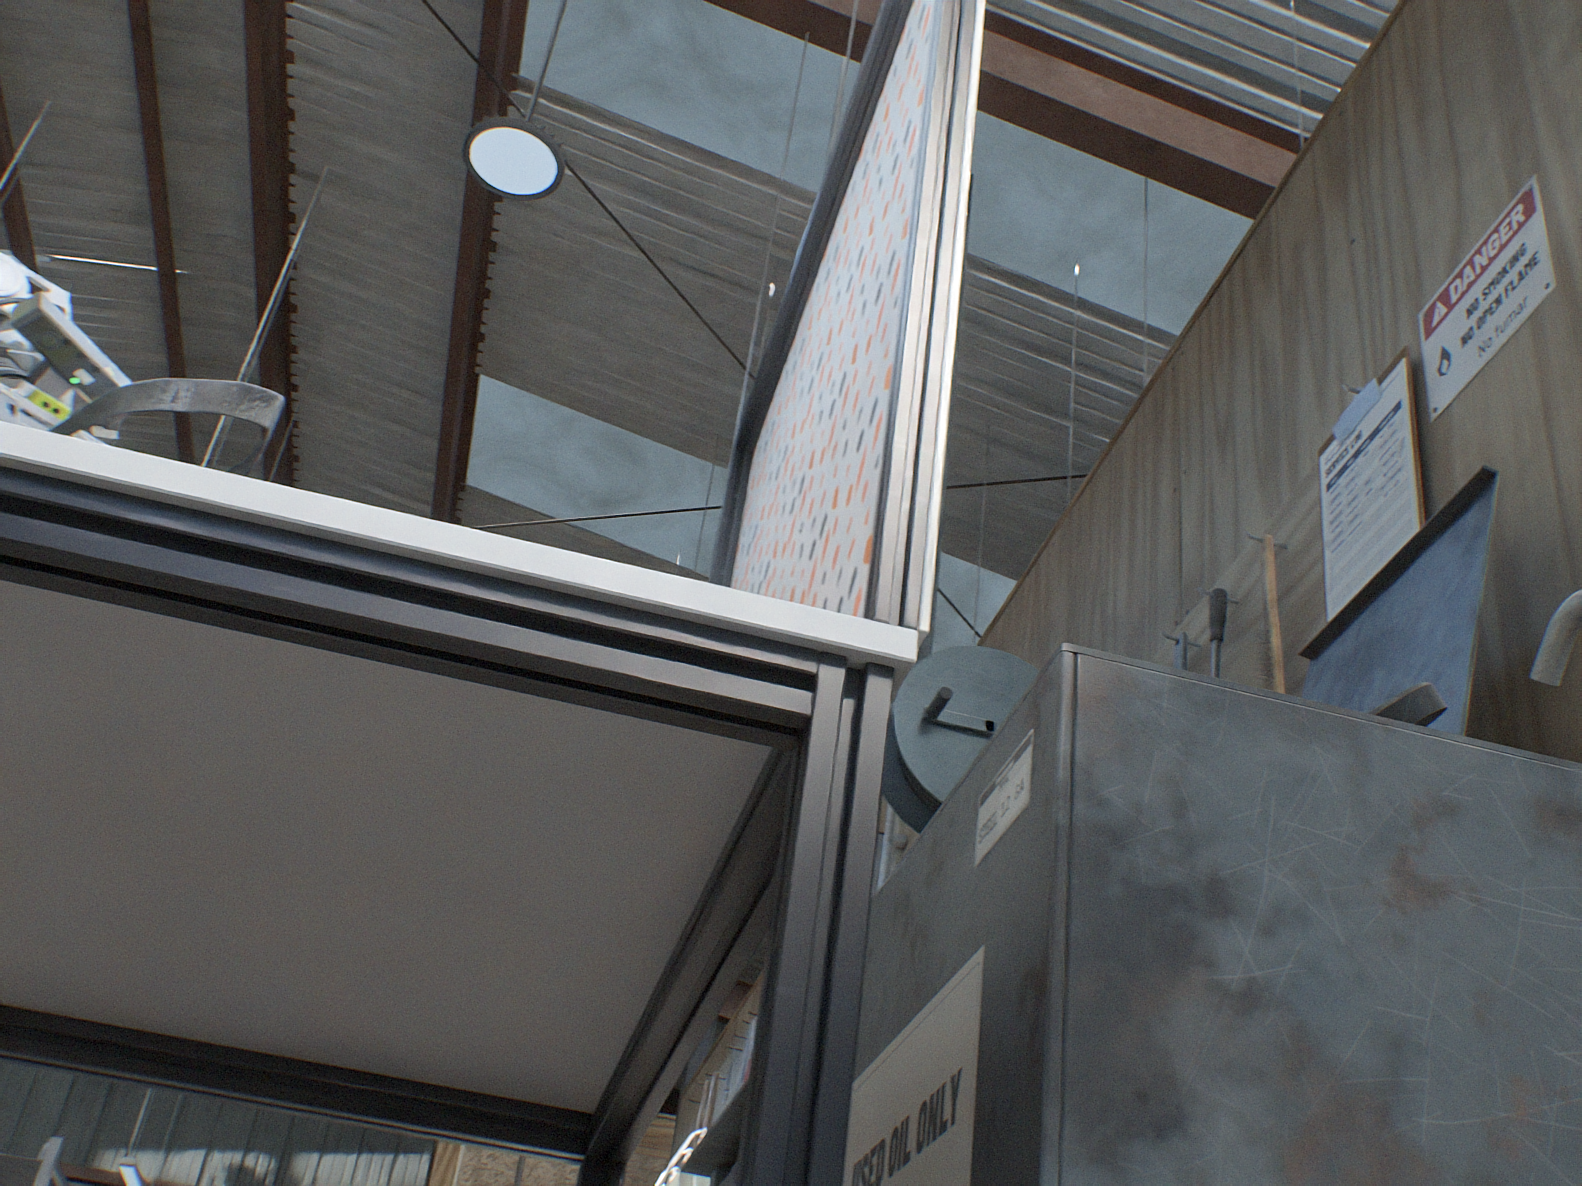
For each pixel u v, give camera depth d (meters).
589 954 1.489
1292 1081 1.067
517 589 0.994
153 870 1.443
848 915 0.935
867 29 5.262
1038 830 1.153
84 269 7.828
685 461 8.093
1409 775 1.216
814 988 0.919
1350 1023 1.098
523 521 8.837
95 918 1.558
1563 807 1.234
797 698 1.000
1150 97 5.509
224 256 7.785
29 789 1.332
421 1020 1.694
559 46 6.319
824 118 6.257
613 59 6.297
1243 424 2.657
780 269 6.894
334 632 0.985
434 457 8.601
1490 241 2.012
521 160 4.943
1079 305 6.633
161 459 0.973
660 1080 1.610
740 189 6.604
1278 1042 1.079
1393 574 1.874
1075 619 3.284
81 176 7.339
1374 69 2.474
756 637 1.016
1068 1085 1.029
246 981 1.657
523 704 1.123
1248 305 2.757
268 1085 1.831
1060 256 6.453
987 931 1.216
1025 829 1.183
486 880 1.378
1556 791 1.240
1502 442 1.882
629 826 1.261
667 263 7.062
